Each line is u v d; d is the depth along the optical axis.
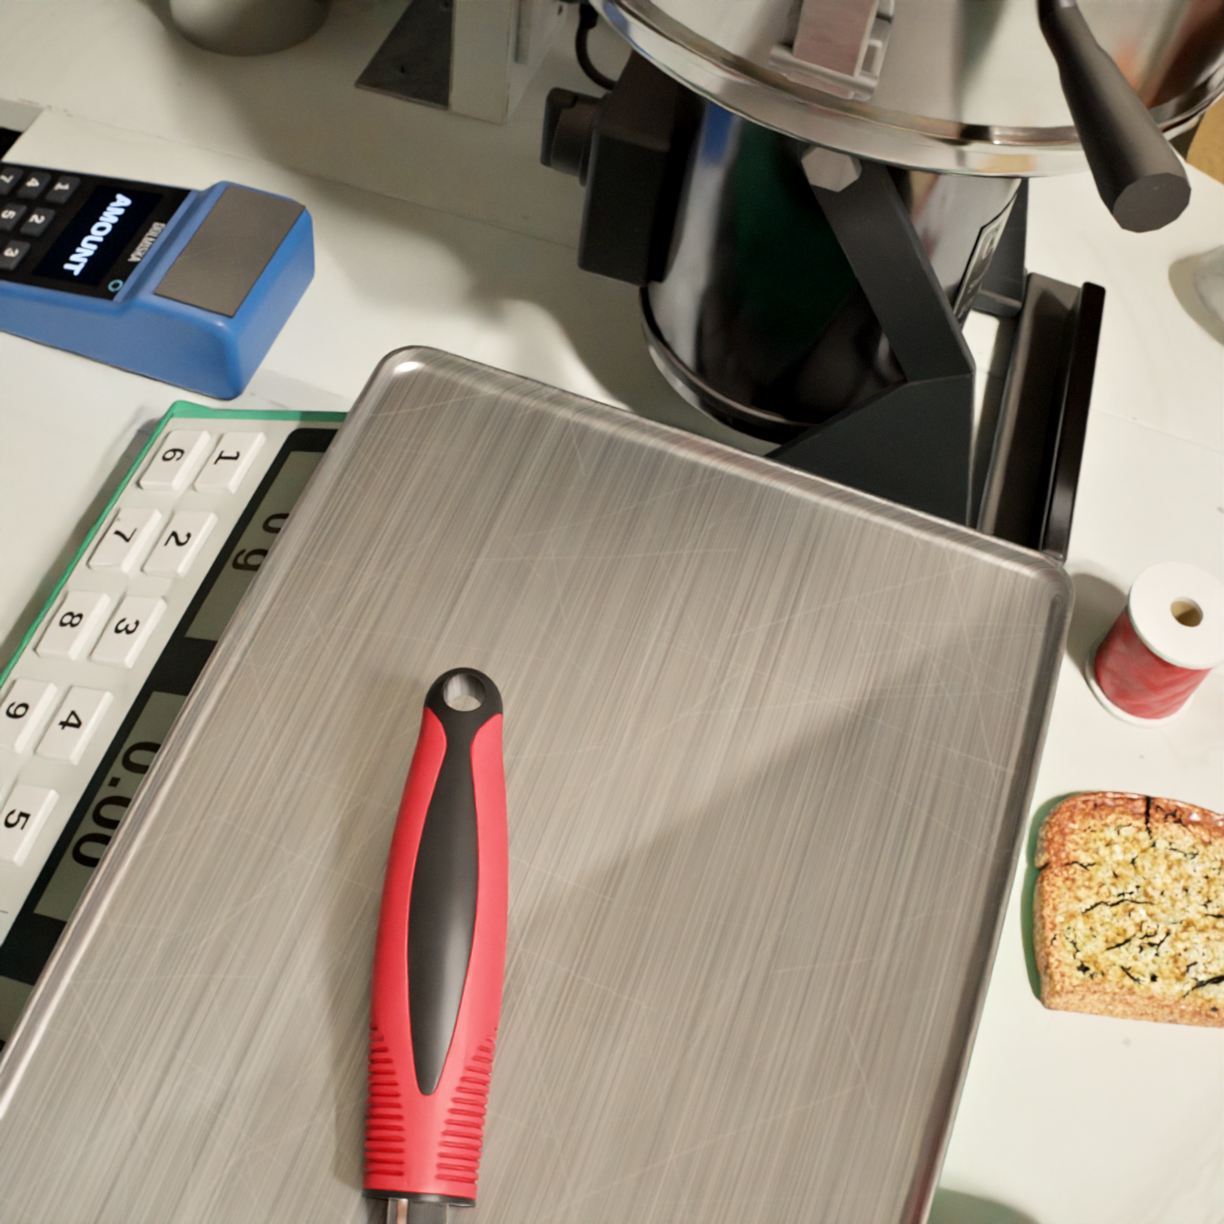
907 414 0.548
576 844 0.438
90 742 0.491
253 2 0.736
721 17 0.416
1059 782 0.598
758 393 0.597
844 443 0.569
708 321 0.584
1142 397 0.713
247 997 0.403
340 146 0.740
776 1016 0.418
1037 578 0.505
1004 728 0.474
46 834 0.472
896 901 0.439
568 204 0.735
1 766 0.496
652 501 0.504
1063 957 0.547
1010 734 0.473
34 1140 0.375
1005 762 0.467
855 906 0.437
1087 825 0.579
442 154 0.744
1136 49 0.403
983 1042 0.539
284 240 0.637
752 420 0.608
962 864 0.448
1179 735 0.616
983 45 0.395
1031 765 0.460
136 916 0.411
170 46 0.770
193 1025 0.397
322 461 0.489
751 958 0.426
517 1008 0.411
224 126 0.740
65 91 0.744
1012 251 0.690
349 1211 0.377
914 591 0.497
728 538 0.499
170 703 0.491
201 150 0.730
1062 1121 0.526
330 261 0.699
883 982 0.426
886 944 0.432
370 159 0.737
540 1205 0.383
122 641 0.510
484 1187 0.384
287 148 0.736
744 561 0.495
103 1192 0.370
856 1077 0.411
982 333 0.721
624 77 0.569
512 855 0.434
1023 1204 0.508
